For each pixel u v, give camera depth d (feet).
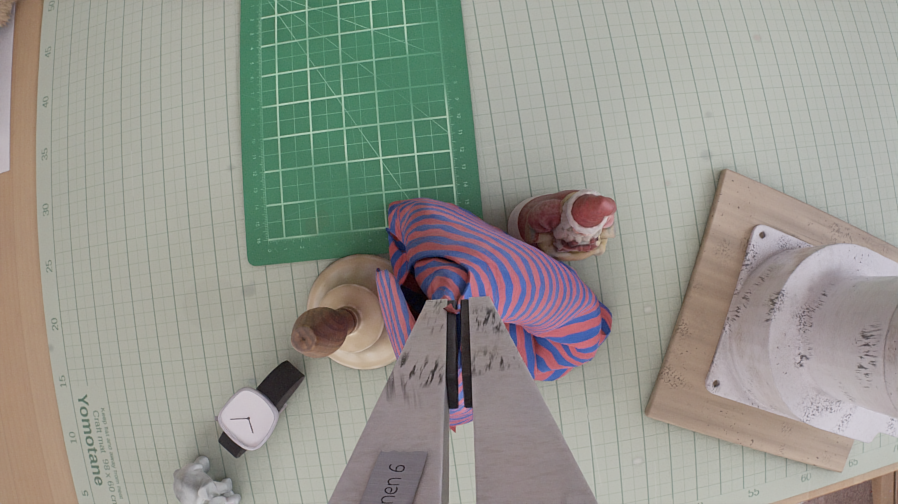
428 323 0.458
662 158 1.450
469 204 1.456
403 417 0.352
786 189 1.434
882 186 1.422
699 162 1.446
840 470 1.370
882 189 1.422
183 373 1.478
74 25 1.531
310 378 1.465
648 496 1.422
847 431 1.136
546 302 0.882
